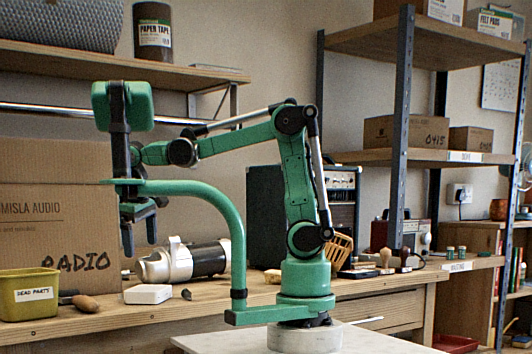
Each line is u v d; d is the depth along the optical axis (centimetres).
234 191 201.9
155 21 152.2
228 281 158.9
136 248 179.6
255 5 193.2
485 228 254.1
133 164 113.3
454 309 271.8
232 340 121.7
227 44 189.7
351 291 155.0
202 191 97.2
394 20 183.7
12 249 124.2
